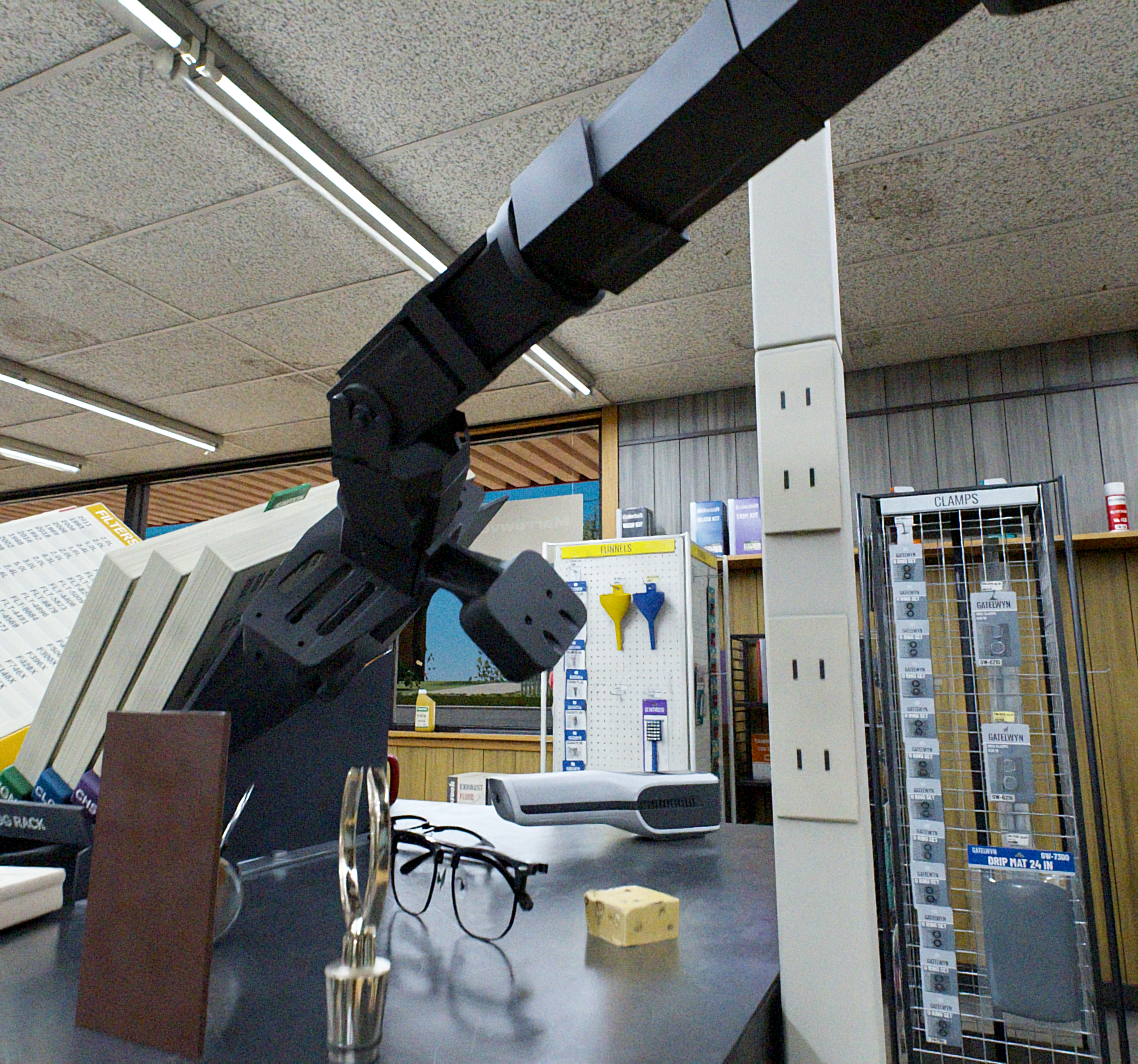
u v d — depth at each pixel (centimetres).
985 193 262.4
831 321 41.9
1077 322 351.1
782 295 43.1
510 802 71.1
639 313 344.7
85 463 563.5
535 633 38.5
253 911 51.0
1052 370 367.4
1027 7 20.9
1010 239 288.6
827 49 21.8
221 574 46.5
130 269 311.9
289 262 305.1
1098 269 308.1
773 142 24.5
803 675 39.2
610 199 25.3
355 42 202.5
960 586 258.6
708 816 78.0
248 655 39.7
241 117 220.8
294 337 370.1
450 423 39.3
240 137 237.4
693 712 289.5
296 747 70.4
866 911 36.8
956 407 380.9
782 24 20.9
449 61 208.3
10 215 277.5
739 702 398.4
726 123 23.6
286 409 463.9
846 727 38.1
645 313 344.7
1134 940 322.6
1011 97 220.5
